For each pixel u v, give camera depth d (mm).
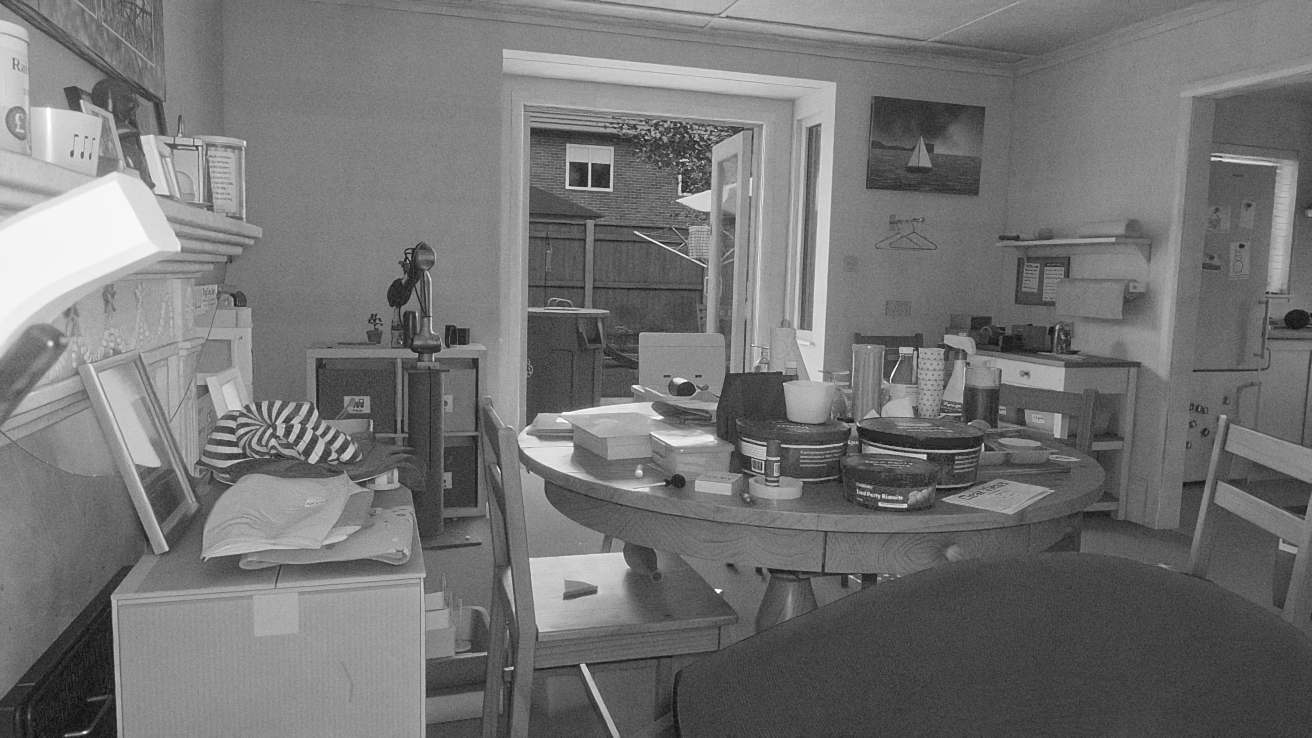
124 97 1079
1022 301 4963
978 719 575
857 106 4772
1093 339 4464
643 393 2917
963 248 5053
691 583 1915
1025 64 4903
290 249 4036
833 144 4754
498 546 1995
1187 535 3988
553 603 1776
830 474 1561
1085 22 4126
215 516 1128
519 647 1624
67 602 1181
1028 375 4280
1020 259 4969
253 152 3950
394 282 3915
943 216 4994
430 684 2163
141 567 1086
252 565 1086
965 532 1454
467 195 4237
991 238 5100
